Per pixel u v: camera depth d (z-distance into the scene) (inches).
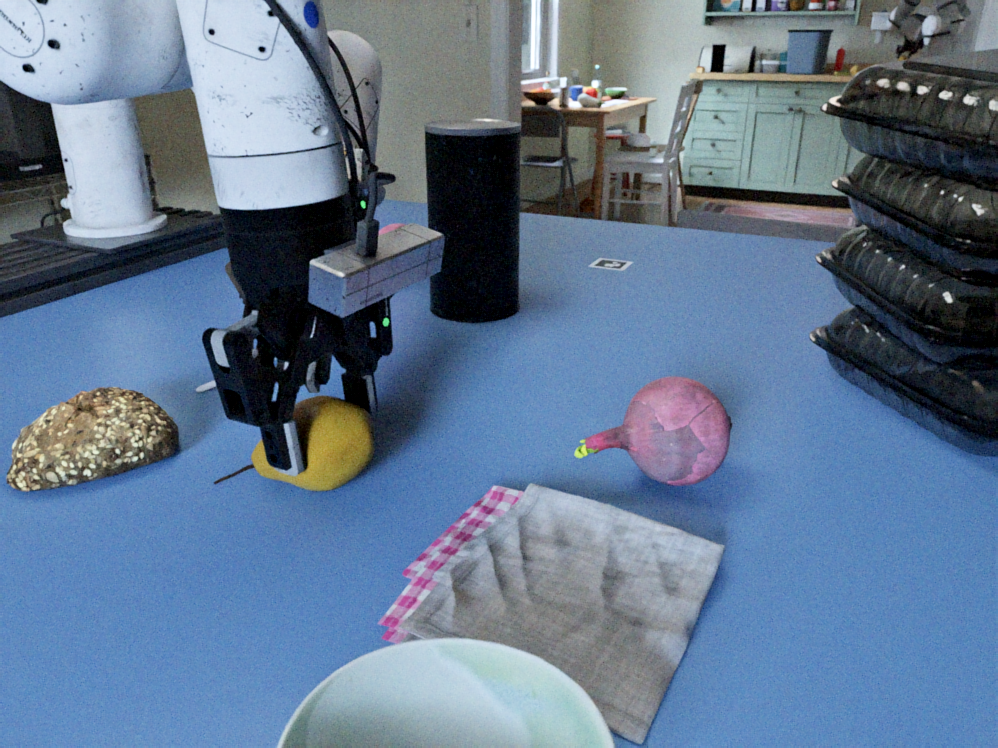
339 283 15.69
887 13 208.36
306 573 17.59
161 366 28.59
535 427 24.20
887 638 15.74
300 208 16.85
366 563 17.93
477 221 31.41
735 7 230.15
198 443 23.20
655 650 14.96
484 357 29.48
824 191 225.30
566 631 15.42
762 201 236.47
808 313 34.28
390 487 20.96
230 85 15.76
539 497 19.50
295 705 14.12
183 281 38.51
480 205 31.18
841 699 14.28
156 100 104.85
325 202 17.17
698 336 31.61
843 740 13.45
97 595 16.88
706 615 16.35
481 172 30.68
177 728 13.65
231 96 15.85
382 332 21.08
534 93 196.74
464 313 32.95
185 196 112.04
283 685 14.56
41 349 30.11
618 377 27.78
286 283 17.36
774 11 223.66
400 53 112.53
